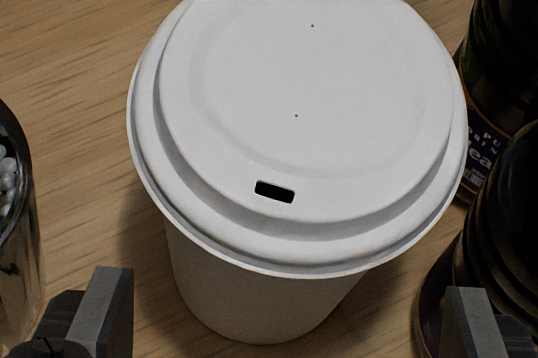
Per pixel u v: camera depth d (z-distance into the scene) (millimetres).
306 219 330
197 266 388
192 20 350
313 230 333
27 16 492
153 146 345
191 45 347
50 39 489
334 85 349
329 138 342
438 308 417
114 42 492
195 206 339
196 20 351
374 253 342
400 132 345
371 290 461
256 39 352
